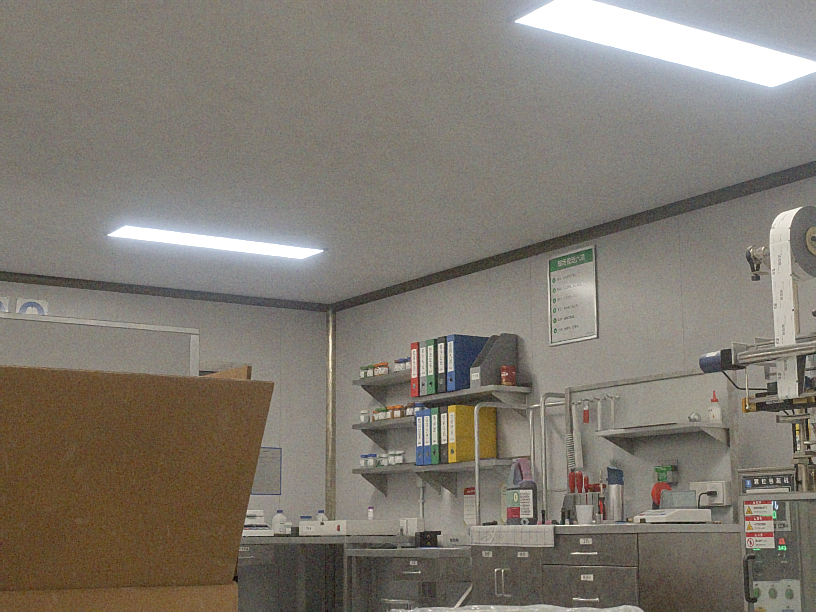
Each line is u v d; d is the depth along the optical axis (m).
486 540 5.864
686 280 6.409
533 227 6.960
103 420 1.093
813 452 4.211
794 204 5.889
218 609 1.191
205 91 4.799
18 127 5.203
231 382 1.142
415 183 6.073
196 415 1.134
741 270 6.118
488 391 7.247
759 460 5.930
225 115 5.074
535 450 7.262
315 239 7.204
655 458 5.892
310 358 9.127
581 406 6.340
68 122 5.145
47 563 1.105
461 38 4.305
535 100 4.925
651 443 5.921
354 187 6.135
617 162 5.755
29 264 7.806
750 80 4.698
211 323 8.757
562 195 6.308
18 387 1.049
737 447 5.491
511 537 5.717
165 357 6.225
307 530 8.046
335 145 5.474
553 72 4.628
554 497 7.093
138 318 8.483
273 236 7.124
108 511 1.119
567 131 5.307
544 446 6.484
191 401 1.128
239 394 1.149
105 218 6.696
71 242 7.234
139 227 6.847
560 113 5.079
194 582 1.181
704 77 4.690
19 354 5.851
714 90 4.829
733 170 5.895
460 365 7.492
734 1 4.022
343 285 8.531
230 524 1.183
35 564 1.100
